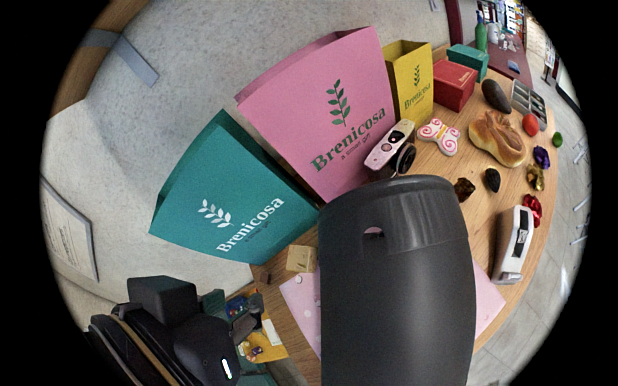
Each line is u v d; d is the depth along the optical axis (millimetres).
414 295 65
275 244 278
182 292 50
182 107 183
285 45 206
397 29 251
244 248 241
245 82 219
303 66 120
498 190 146
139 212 215
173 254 337
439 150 249
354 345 66
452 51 252
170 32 88
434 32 283
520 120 141
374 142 240
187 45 123
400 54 227
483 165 187
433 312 55
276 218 232
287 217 244
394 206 95
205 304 105
